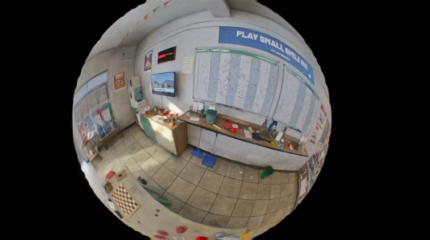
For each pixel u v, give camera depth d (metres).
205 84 1.120
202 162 1.570
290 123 0.714
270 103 0.811
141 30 0.607
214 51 0.836
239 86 0.929
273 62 0.551
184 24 0.698
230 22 0.478
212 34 0.708
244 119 1.101
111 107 1.461
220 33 0.659
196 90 1.224
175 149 1.499
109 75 0.964
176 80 1.313
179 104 1.519
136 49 1.368
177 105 1.553
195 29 0.726
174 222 0.204
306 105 0.424
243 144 1.280
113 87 1.289
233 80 0.929
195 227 0.181
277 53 0.444
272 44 0.407
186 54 1.017
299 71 0.325
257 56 0.630
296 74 0.390
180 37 0.878
